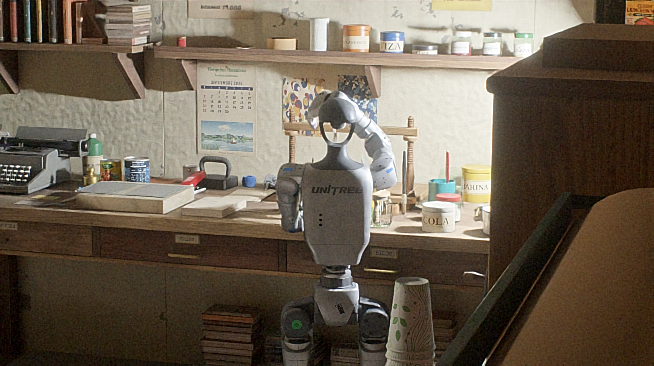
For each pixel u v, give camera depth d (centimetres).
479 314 79.5
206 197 459.9
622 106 127.9
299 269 434.0
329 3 485.1
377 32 481.8
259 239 436.2
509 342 77.4
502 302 84.8
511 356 72.6
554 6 463.1
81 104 518.6
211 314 494.2
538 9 464.8
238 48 478.8
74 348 536.3
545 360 68.5
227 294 514.1
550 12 463.8
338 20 485.1
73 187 490.4
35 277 536.1
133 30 485.8
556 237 109.4
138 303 525.2
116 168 484.0
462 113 477.9
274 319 510.3
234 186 492.7
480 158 478.6
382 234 419.1
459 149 480.2
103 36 495.3
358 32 469.7
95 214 445.6
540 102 130.0
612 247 92.8
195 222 436.0
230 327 493.2
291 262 434.4
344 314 410.0
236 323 492.2
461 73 475.7
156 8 503.8
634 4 168.3
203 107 504.6
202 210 440.6
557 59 139.2
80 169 523.1
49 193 478.7
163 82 507.8
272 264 436.3
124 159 481.8
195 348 521.4
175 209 452.2
